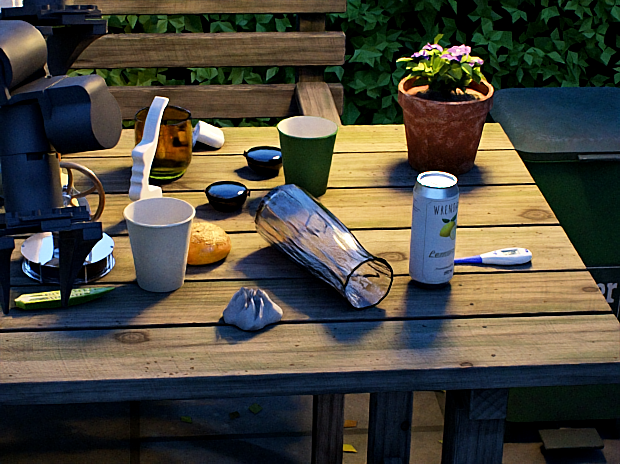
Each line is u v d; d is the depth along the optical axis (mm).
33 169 1449
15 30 1443
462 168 2084
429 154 2067
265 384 1595
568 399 2773
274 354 1628
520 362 1625
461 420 1713
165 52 2692
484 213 1975
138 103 2728
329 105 2655
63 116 1424
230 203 1943
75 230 1473
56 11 1673
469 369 1614
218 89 2735
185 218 1766
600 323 1709
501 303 1746
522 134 2563
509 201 2012
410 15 3401
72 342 1641
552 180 2563
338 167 2104
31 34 1453
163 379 1579
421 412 2906
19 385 1564
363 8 3336
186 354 1624
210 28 3304
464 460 1738
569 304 1748
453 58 2012
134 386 1579
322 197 2010
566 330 1692
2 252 1431
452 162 2070
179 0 2654
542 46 3439
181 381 1583
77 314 1698
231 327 1680
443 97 2078
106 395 1580
